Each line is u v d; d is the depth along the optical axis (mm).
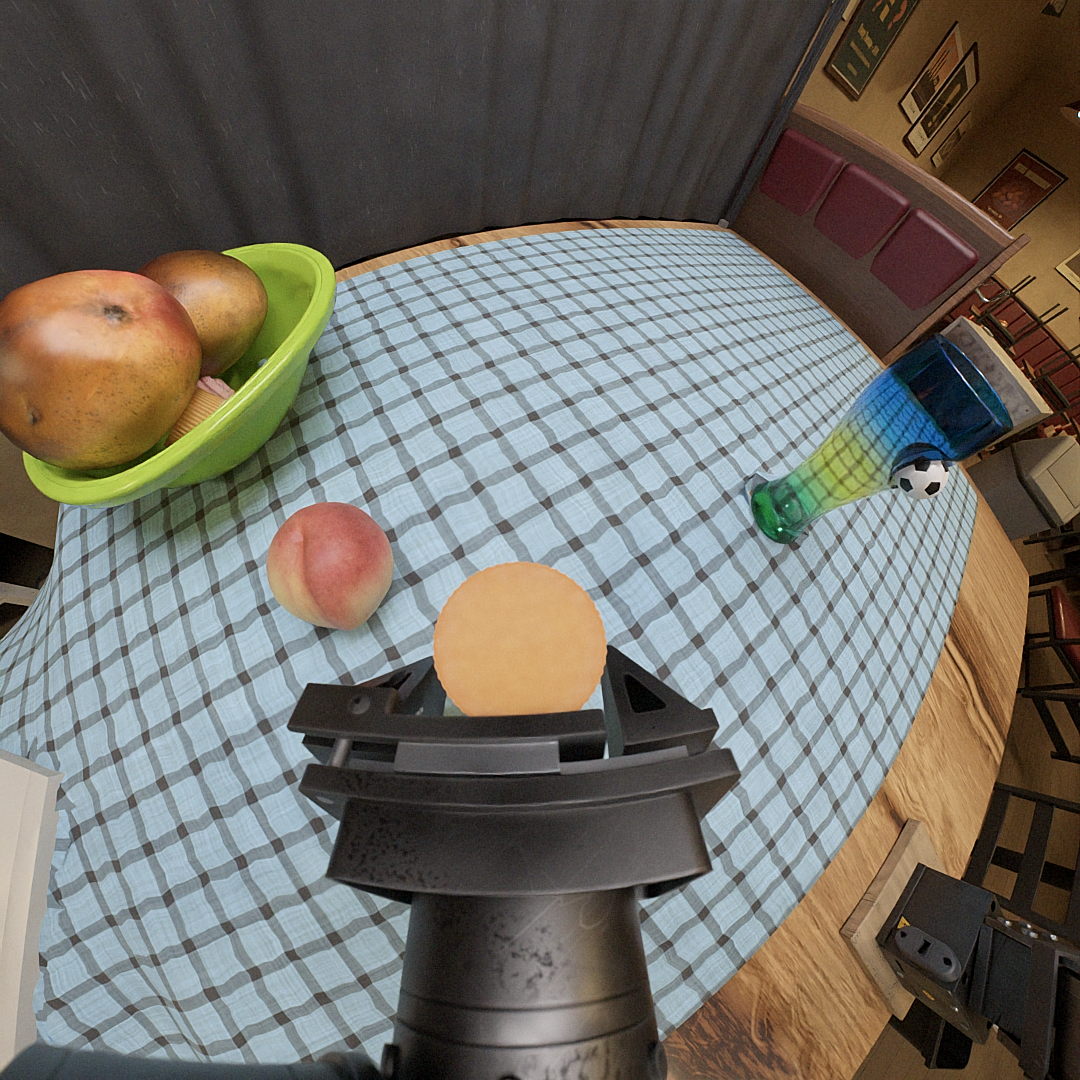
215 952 119
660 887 73
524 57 227
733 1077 118
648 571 269
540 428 303
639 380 343
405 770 70
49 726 144
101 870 120
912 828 198
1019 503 886
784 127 429
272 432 243
